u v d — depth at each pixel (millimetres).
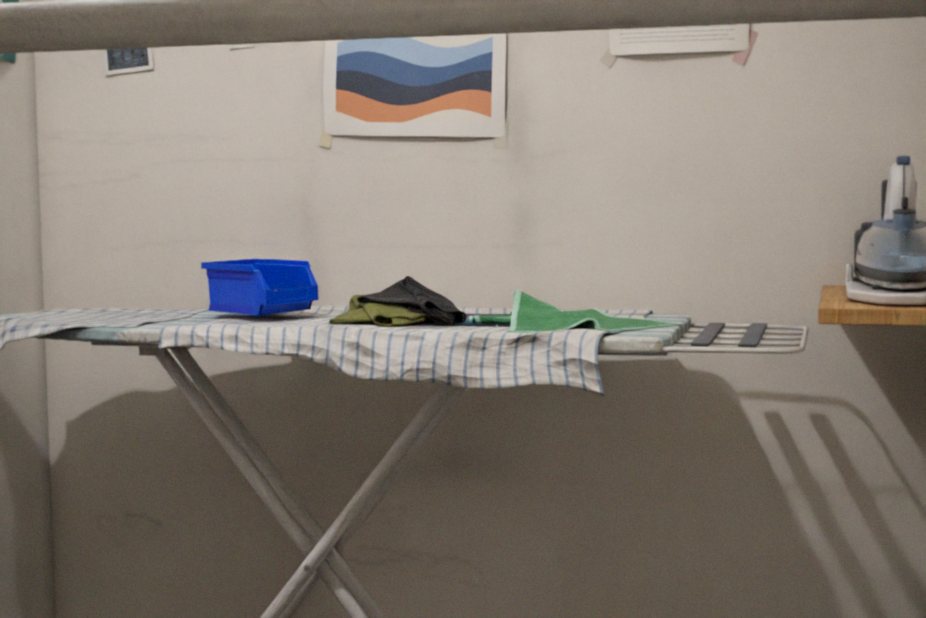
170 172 2422
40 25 284
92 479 2512
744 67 2165
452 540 2351
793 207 2165
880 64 2115
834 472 2184
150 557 2497
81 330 2067
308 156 2356
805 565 2208
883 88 2116
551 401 2288
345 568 2173
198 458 2456
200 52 2389
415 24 266
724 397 2217
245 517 2443
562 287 2267
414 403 2347
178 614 2493
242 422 2429
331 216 2355
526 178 2266
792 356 2185
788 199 2166
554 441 2292
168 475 2474
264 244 2390
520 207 2273
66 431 2517
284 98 2358
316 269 2370
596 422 2272
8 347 2400
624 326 1943
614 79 2217
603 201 2238
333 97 2328
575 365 1842
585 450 2281
